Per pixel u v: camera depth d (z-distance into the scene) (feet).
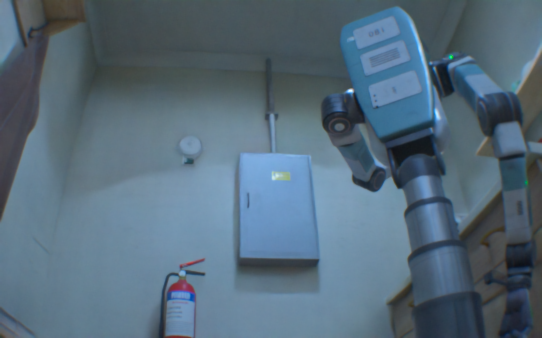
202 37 8.717
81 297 6.287
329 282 6.770
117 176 7.506
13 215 5.182
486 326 3.840
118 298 6.347
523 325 2.467
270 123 8.189
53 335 5.900
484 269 4.043
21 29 4.881
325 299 6.612
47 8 5.462
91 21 8.029
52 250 6.647
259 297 6.558
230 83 8.913
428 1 7.803
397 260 7.056
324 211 7.464
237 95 8.745
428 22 8.243
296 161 7.584
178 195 7.405
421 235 3.089
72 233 6.847
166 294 6.459
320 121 8.554
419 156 3.430
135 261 6.700
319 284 6.741
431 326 2.673
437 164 3.430
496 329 3.643
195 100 8.587
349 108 4.226
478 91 3.083
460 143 8.046
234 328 6.264
